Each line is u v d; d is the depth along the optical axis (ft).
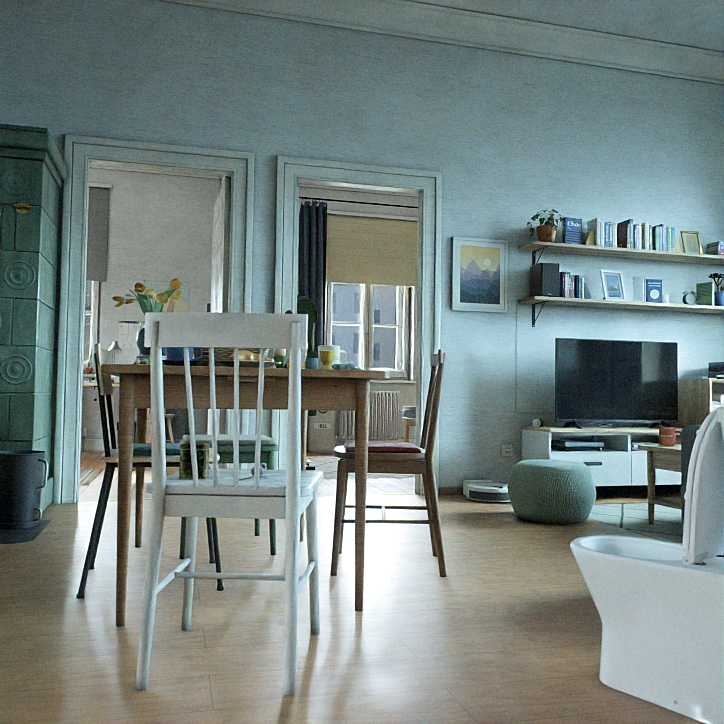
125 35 14.631
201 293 26.890
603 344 16.123
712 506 5.131
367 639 6.484
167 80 14.812
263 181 15.244
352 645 6.323
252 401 7.124
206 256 26.989
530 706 5.136
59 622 6.820
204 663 5.850
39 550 9.845
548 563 9.557
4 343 12.096
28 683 5.397
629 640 5.411
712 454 5.066
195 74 14.963
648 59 17.687
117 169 26.246
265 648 6.215
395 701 5.184
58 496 13.906
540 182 16.927
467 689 5.416
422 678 5.612
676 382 16.576
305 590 8.061
